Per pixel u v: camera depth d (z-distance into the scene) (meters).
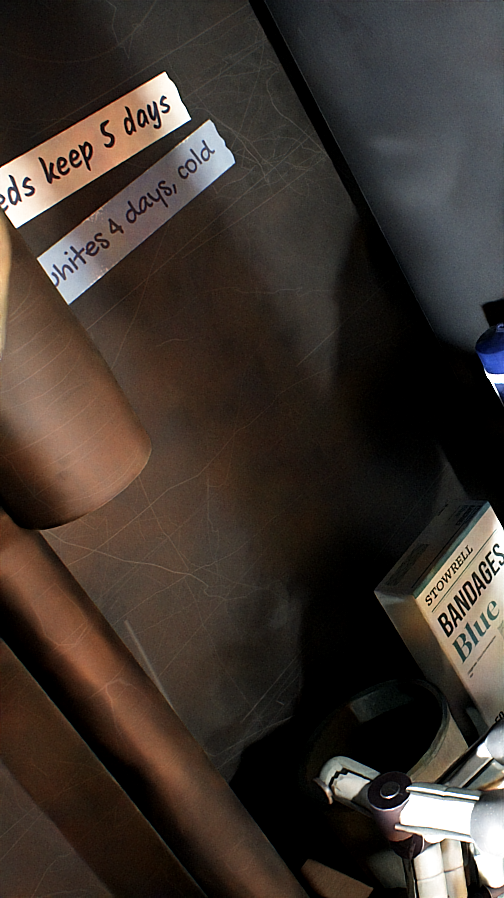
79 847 0.616
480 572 0.715
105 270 0.622
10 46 0.590
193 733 0.662
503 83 0.629
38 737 0.600
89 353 0.359
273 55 0.700
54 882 0.607
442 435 0.798
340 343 0.735
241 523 0.684
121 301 0.630
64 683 0.460
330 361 0.729
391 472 0.765
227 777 0.678
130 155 0.633
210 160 0.667
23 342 0.341
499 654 0.727
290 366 0.708
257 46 0.692
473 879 0.525
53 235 0.604
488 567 0.720
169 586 0.651
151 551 0.643
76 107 0.613
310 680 0.720
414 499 0.780
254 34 0.690
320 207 0.724
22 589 0.443
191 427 0.660
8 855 0.590
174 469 0.653
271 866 0.523
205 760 0.502
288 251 0.707
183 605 0.657
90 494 0.359
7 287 0.337
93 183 0.619
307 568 0.718
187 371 0.658
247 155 0.686
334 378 0.732
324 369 0.726
